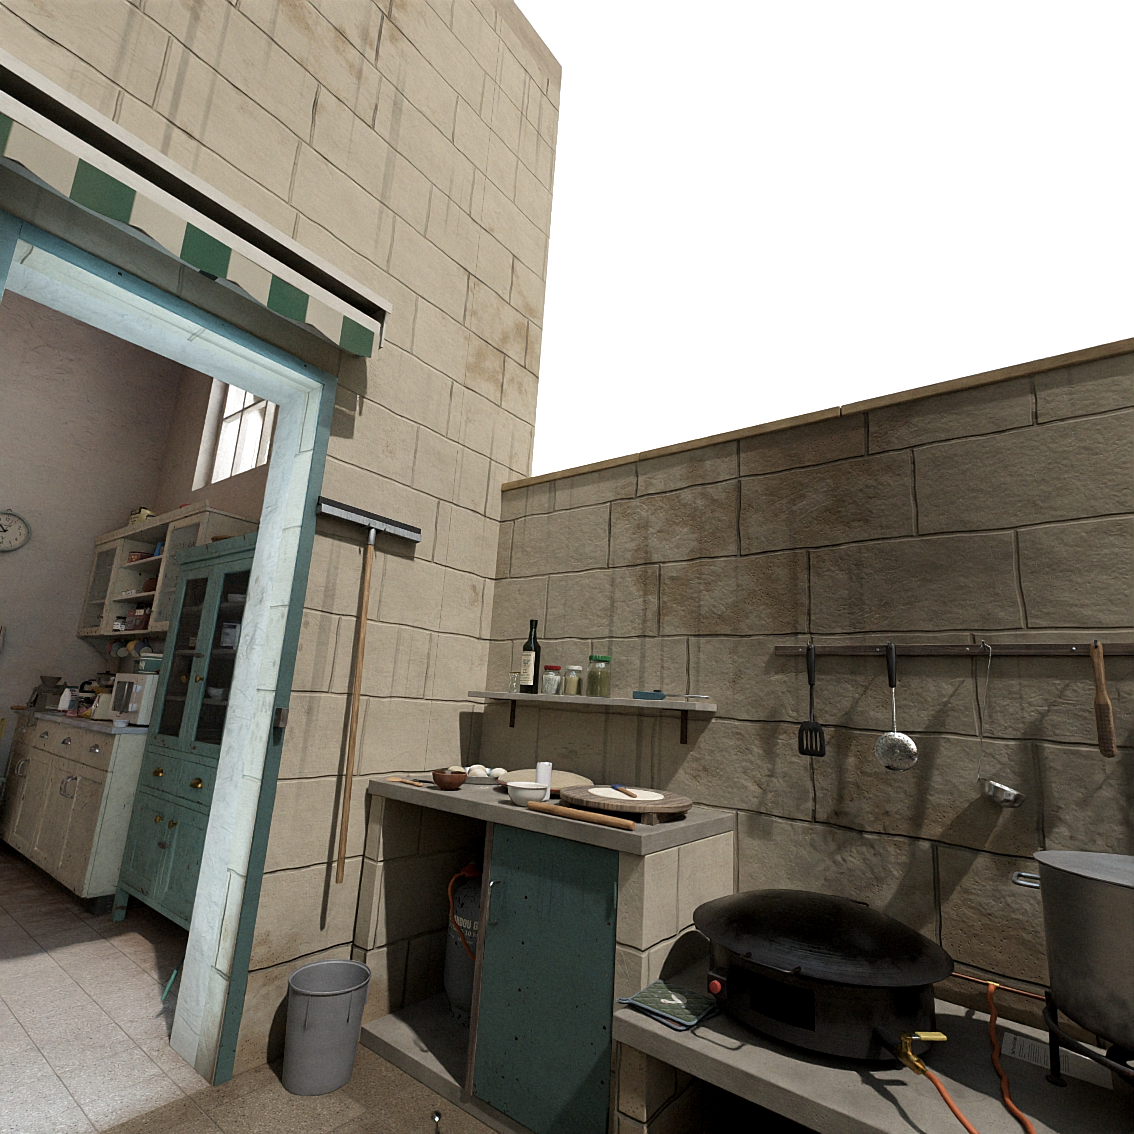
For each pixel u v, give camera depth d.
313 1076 1.773
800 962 1.257
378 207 2.508
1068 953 1.142
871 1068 1.236
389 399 2.475
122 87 1.811
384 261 2.510
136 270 1.799
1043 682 1.575
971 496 1.755
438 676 2.558
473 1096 1.734
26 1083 1.753
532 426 3.173
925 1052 1.312
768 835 1.905
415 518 2.531
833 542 1.962
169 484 4.895
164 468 5.040
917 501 1.837
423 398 2.615
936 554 1.779
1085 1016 1.101
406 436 2.527
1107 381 1.620
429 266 2.702
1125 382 1.597
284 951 1.979
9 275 1.740
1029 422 1.706
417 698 2.467
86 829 3.107
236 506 4.049
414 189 2.669
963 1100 1.152
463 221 2.893
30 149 1.495
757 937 1.343
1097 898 1.101
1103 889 1.094
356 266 2.401
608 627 2.423
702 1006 1.404
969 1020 1.471
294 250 2.007
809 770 1.871
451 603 2.645
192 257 1.763
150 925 2.920
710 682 2.119
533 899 1.735
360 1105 1.742
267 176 2.142
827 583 1.948
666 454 2.408
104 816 3.044
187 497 4.606
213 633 2.926
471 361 2.858
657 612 2.302
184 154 1.931
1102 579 1.546
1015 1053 1.332
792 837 1.862
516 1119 1.631
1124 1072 1.026
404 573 2.465
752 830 1.937
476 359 2.886
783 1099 1.152
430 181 2.747
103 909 3.022
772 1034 1.274
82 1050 1.920
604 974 1.561
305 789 2.074
